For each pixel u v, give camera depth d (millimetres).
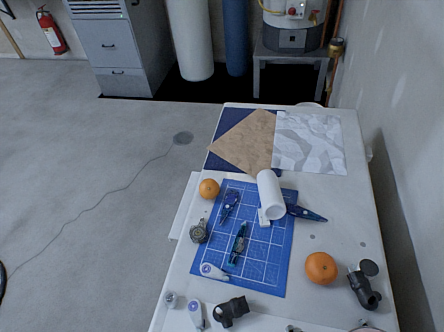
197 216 772
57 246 1725
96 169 2151
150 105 2674
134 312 1427
